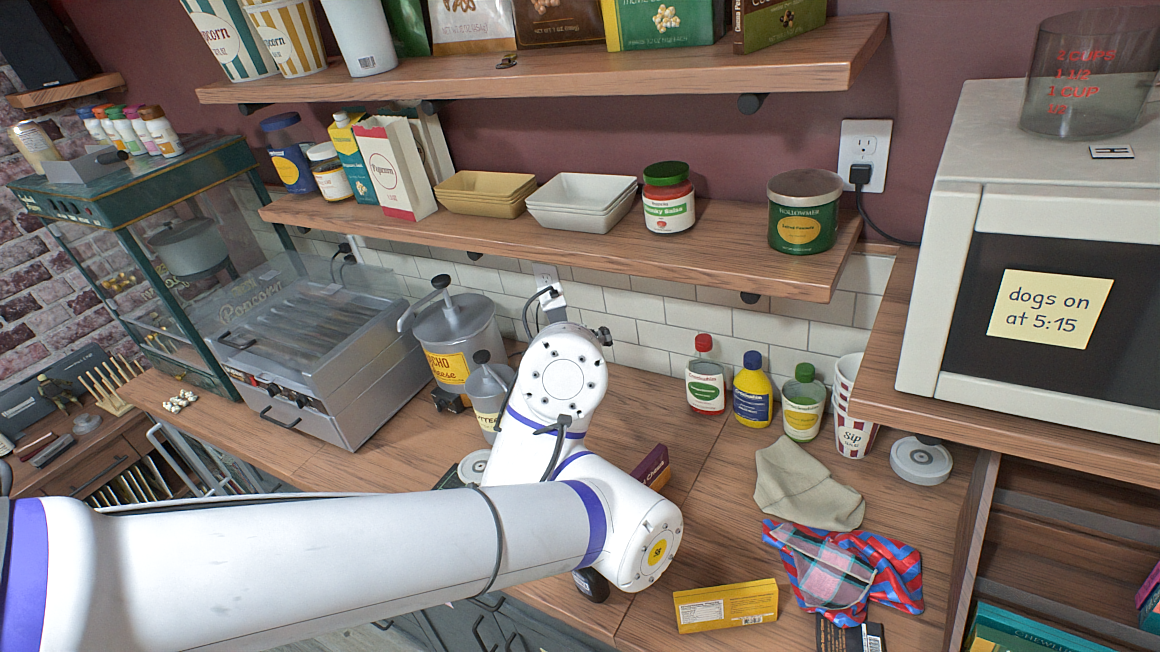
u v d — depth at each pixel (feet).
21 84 6.200
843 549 3.138
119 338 7.321
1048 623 2.579
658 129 3.546
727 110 3.270
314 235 6.151
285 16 3.787
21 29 5.772
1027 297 1.846
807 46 2.404
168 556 1.017
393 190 4.069
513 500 1.658
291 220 4.738
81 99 6.614
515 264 4.834
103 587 0.919
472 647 5.077
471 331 4.377
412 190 4.052
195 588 1.022
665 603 3.211
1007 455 2.910
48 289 6.668
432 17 3.579
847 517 3.426
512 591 3.487
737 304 3.948
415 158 3.997
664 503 1.956
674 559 3.411
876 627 2.866
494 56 3.395
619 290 4.417
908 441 3.708
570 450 2.192
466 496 1.572
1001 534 2.809
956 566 2.927
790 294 2.822
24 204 4.962
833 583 3.099
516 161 4.247
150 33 5.610
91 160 4.491
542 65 2.976
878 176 3.044
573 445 2.230
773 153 3.279
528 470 2.173
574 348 2.137
